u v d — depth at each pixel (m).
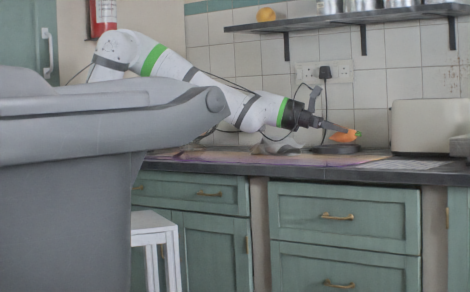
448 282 1.976
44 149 0.804
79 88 0.885
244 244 2.467
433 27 2.549
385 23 2.677
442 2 2.253
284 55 2.995
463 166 2.050
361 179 2.110
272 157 2.570
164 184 2.718
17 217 0.832
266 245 2.430
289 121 2.343
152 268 2.629
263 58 3.076
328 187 2.223
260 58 3.087
